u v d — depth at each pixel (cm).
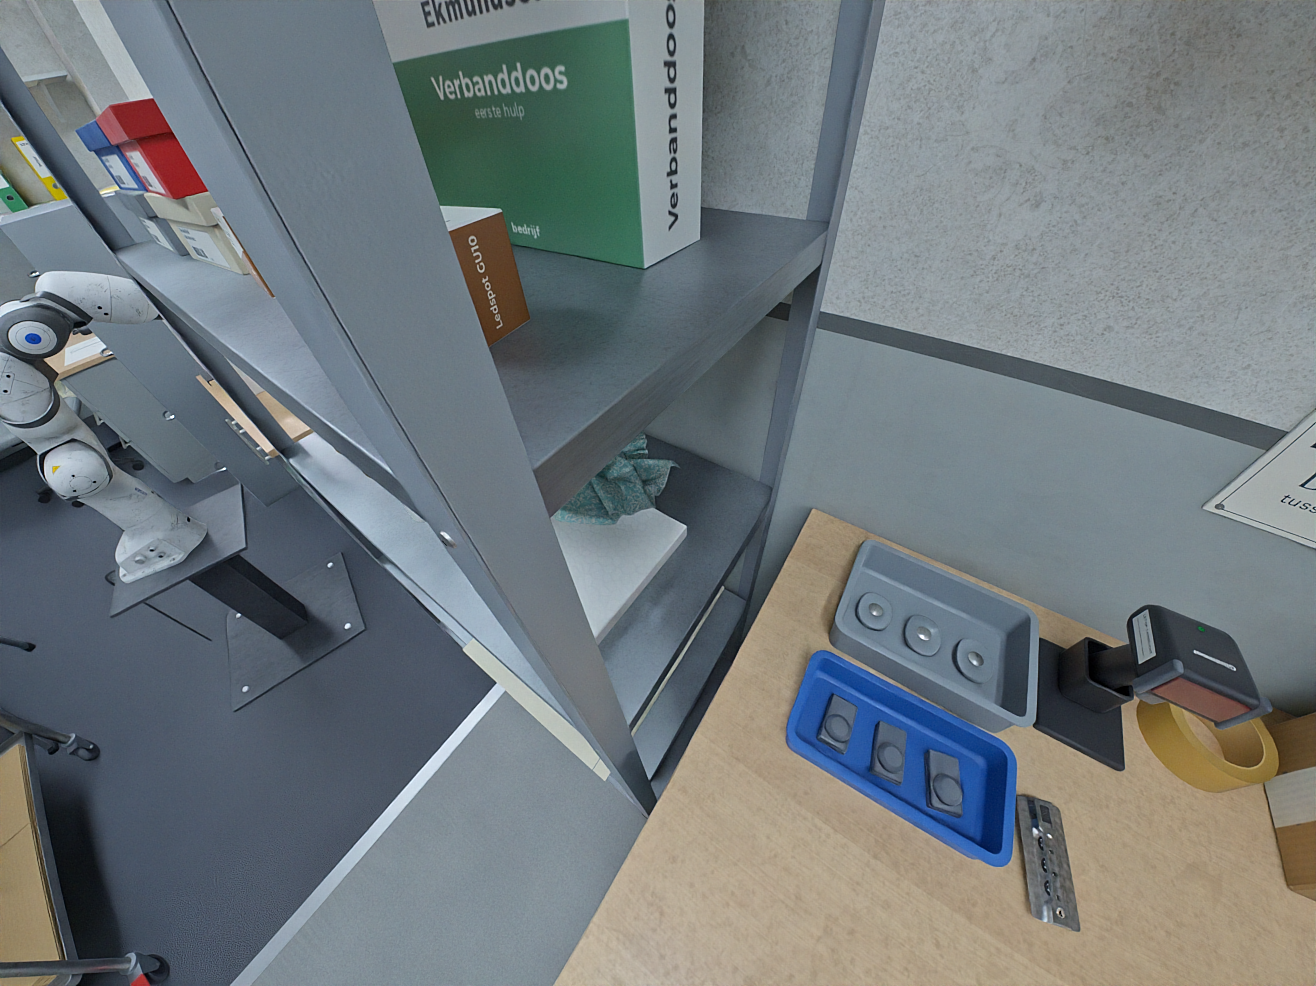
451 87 31.7
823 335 49.2
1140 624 35.1
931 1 28.3
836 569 58.6
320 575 162.8
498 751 118.1
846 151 33.8
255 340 26.4
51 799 106.2
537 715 79.3
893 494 56.7
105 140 37.2
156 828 103.0
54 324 74.8
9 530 187.2
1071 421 39.2
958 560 56.8
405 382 10.4
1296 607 35.4
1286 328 26.8
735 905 34.4
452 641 142.8
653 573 56.2
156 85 6.7
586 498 64.1
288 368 23.2
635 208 29.2
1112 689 40.2
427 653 139.9
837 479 60.9
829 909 33.8
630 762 50.5
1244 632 39.6
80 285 78.8
